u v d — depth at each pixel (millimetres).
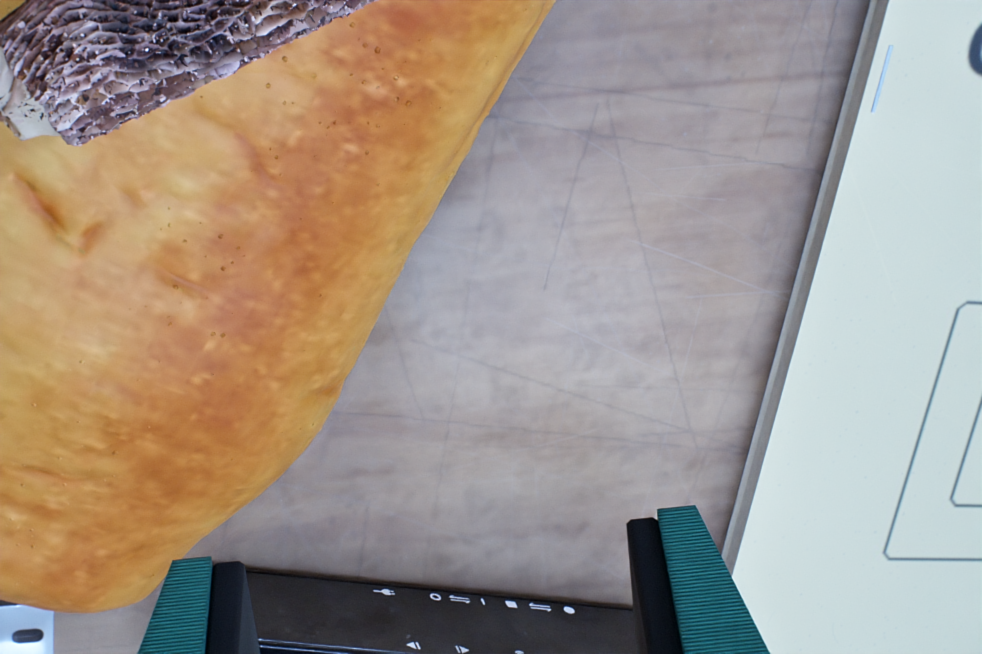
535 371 425
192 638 147
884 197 420
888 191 420
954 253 430
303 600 421
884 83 410
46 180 323
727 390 438
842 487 448
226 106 324
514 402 426
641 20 398
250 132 326
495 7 333
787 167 419
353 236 342
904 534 457
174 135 323
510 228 410
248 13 305
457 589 442
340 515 427
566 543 444
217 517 364
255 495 367
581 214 412
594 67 400
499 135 401
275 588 422
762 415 442
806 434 440
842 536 453
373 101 331
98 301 330
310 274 341
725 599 146
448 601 435
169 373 337
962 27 409
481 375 422
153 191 327
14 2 319
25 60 302
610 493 441
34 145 322
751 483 447
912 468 450
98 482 347
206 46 306
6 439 339
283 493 422
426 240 406
